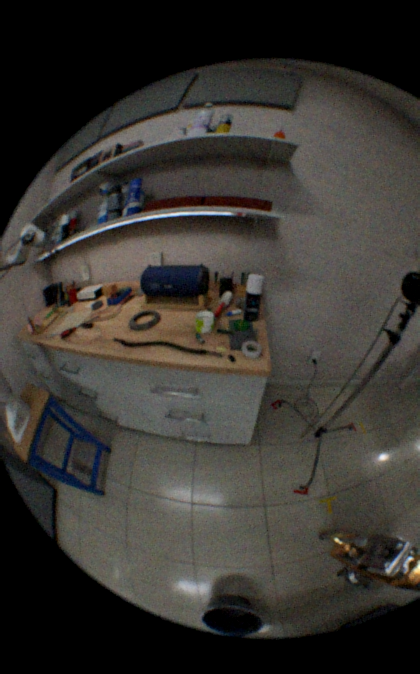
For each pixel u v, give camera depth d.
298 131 0.330
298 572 0.331
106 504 0.360
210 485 0.773
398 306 1.096
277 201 0.633
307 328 1.167
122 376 0.492
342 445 1.140
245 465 0.934
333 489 0.845
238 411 0.683
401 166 0.373
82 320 0.473
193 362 0.461
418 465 0.933
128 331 0.499
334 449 1.108
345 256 0.847
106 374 0.478
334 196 0.609
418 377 1.927
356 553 0.274
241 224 0.700
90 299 0.613
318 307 1.066
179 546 0.372
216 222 0.674
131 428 0.885
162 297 0.725
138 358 0.418
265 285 0.940
